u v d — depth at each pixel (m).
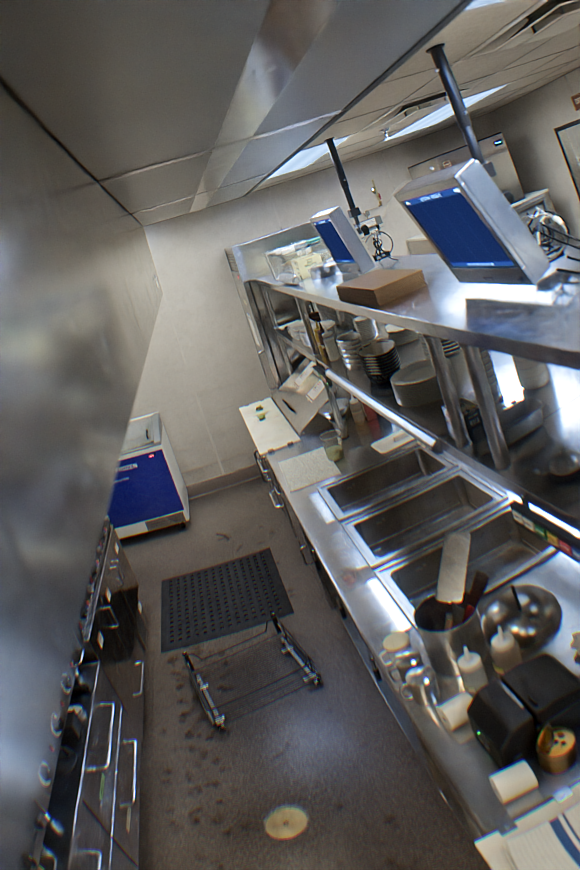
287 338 3.580
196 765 1.287
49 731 0.141
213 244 4.965
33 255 0.491
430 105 2.895
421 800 0.901
